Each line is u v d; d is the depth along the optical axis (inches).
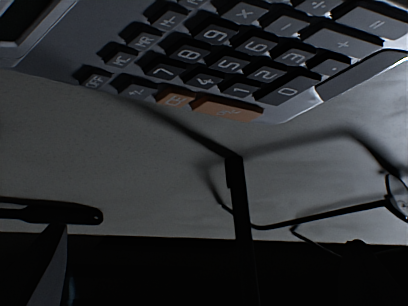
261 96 14.33
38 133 16.77
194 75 13.35
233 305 188.16
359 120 16.97
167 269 144.60
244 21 11.67
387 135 17.92
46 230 5.17
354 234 26.83
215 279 156.04
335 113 16.53
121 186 20.53
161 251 130.56
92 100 15.29
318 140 18.01
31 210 21.59
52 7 10.74
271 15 11.77
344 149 18.67
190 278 153.80
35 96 14.99
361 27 12.02
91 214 22.26
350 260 5.22
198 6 11.24
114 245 124.97
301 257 140.44
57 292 5.21
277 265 146.06
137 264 139.24
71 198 21.31
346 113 16.56
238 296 176.38
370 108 16.36
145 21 11.76
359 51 12.78
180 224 24.45
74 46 12.39
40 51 12.50
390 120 17.05
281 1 11.19
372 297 4.63
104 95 15.10
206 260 138.91
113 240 121.84
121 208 22.46
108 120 16.28
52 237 5.08
